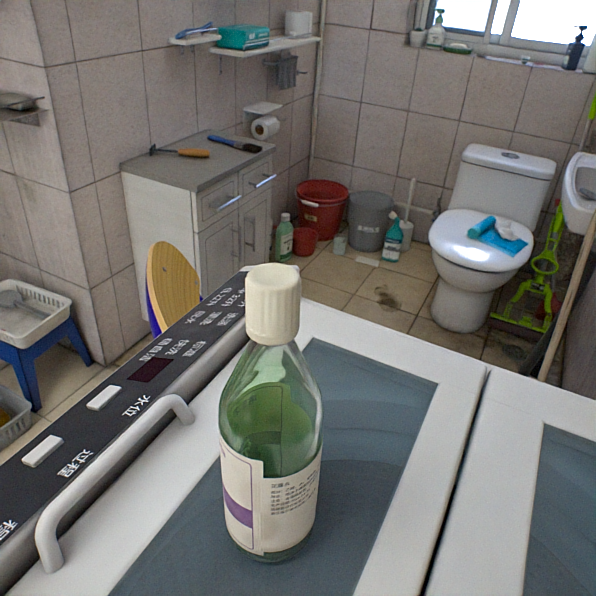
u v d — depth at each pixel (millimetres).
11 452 1445
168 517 295
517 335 2083
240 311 437
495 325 2065
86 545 276
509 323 2056
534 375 1865
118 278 1684
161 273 1068
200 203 1483
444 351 437
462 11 2211
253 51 1729
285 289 191
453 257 1770
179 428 350
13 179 1490
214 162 1582
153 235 1613
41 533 257
